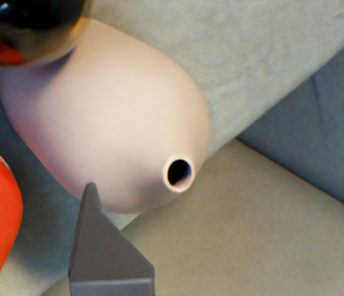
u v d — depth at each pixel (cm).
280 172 103.2
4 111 46.5
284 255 88.6
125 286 16.5
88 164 33.1
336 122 84.3
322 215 91.9
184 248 97.8
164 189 31.3
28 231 51.3
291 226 92.6
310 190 97.1
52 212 51.1
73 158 33.6
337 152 87.5
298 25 49.6
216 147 52.6
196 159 33.3
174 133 31.5
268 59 50.2
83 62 34.4
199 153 33.7
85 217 20.6
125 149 31.9
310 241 88.8
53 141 34.6
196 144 32.8
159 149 31.1
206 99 50.3
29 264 52.7
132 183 32.5
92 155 32.8
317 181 96.3
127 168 32.1
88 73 33.5
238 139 115.4
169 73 33.0
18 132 42.2
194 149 32.4
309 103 88.1
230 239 95.4
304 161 97.1
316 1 49.2
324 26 50.3
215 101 50.6
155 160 31.0
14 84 40.5
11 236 42.0
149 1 45.7
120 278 16.5
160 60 33.7
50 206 50.8
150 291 16.4
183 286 91.5
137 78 32.4
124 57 33.4
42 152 36.7
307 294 81.8
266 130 103.7
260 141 107.6
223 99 50.7
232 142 115.2
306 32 50.1
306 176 98.7
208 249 95.6
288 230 92.2
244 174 106.5
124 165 32.1
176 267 95.2
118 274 16.7
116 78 32.5
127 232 106.4
